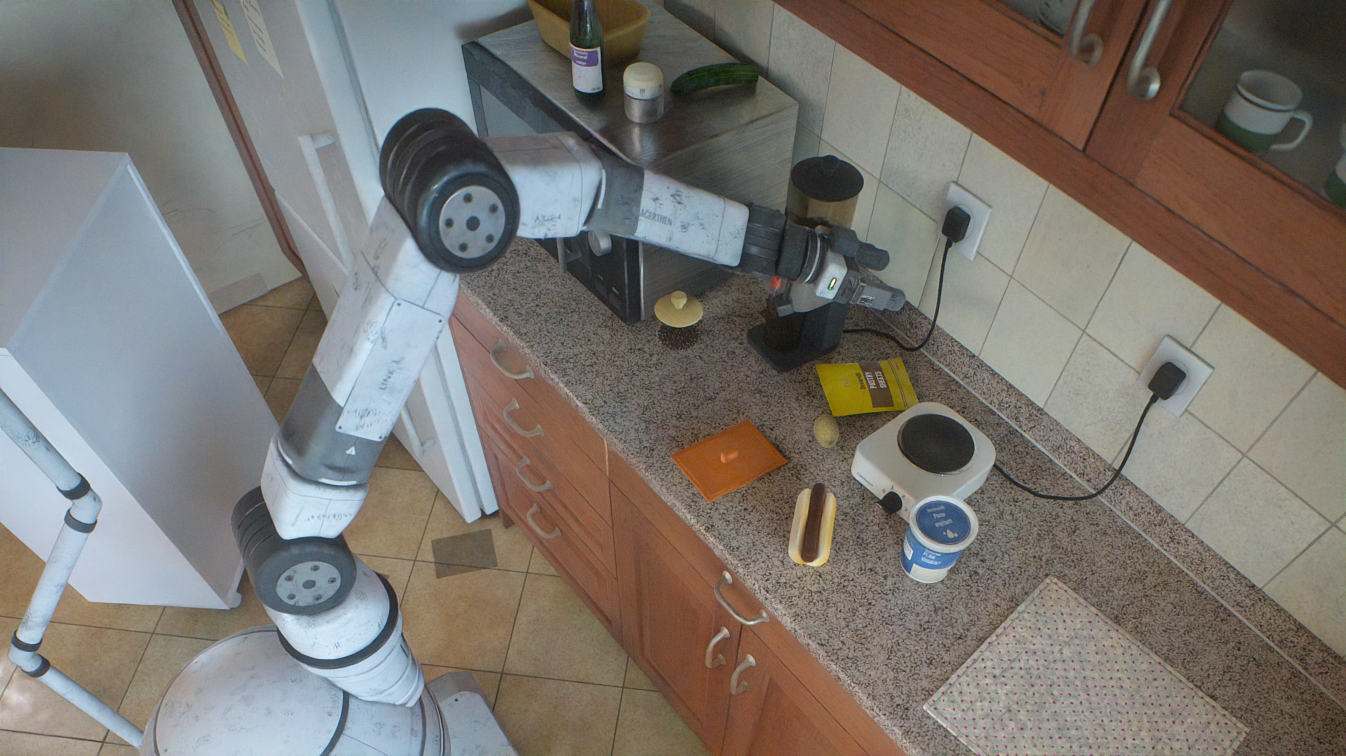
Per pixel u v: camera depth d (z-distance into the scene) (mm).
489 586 2240
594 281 1386
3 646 2093
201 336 1907
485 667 2134
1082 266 1113
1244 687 1162
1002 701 1127
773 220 1019
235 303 2655
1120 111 691
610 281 1344
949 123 1145
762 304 1450
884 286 1098
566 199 824
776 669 1377
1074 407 1255
